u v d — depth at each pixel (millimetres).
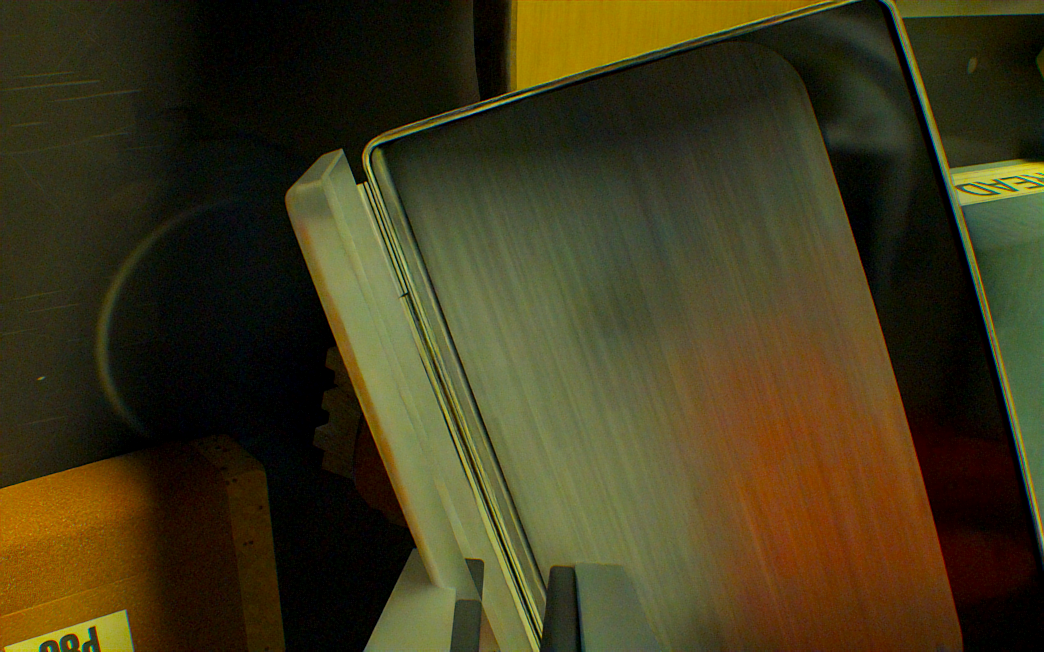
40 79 286
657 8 244
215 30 306
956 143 473
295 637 381
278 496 361
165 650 324
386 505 335
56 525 299
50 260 303
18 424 311
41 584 299
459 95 350
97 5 288
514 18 229
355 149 339
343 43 326
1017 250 383
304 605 379
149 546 313
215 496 318
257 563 333
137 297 319
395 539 389
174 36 301
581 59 238
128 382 325
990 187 452
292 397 353
